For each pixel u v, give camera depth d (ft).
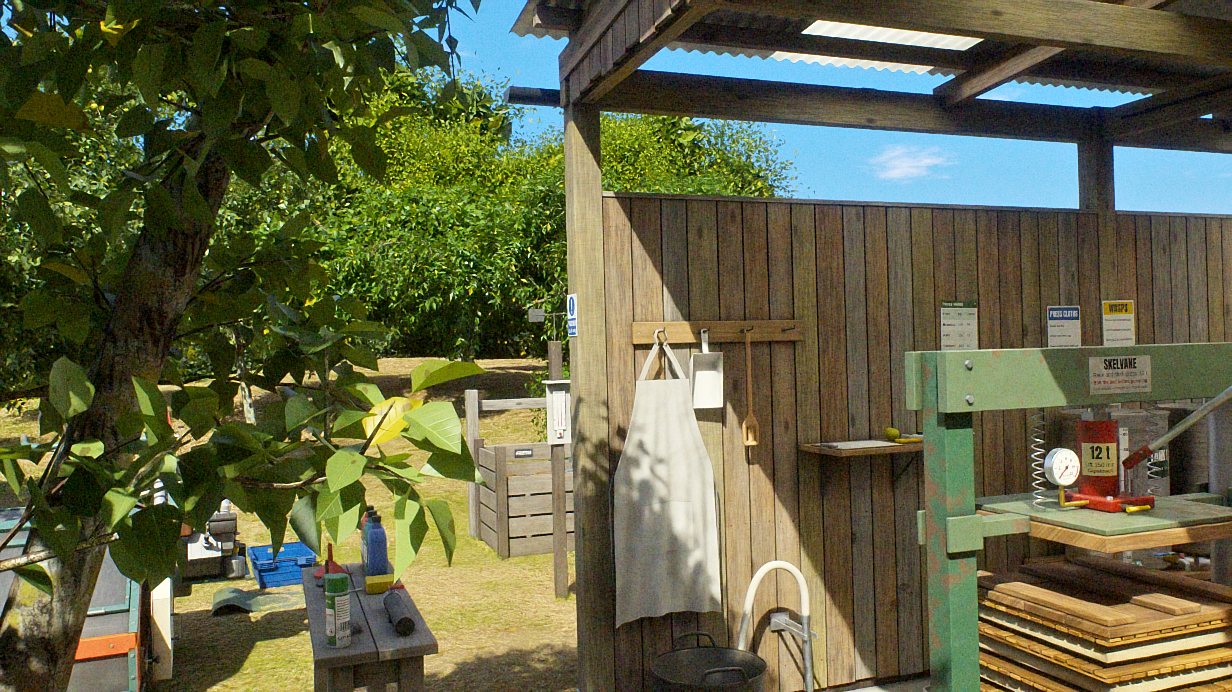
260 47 2.688
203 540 15.308
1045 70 14.441
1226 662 7.264
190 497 2.646
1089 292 15.496
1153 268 15.993
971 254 14.660
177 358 4.413
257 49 2.681
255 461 3.015
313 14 3.001
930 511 7.264
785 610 13.413
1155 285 16.004
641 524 12.345
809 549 13.565
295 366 4.819
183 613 19.022
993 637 7.816
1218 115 16.836
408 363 86.534
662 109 12.944
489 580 21.110
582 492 12.374
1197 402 16.314
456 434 2.357
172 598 15.236
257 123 3.662
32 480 2.824
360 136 4.003
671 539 12.545
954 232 14.560
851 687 13.850
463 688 14.351
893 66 14.591
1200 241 16.398
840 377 13.791
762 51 13.746
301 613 18.808
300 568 21.189
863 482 13.909
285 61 2.761
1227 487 8.172
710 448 13.038
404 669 8.987
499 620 17.944
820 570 13.624
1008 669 7.674
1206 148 16.584
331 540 26.111
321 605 10.394
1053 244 15.237
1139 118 14.905
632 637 12.591
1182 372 7.792
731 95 13.319
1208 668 7.165
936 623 7.228
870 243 14.013
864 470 13.918
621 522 12.268
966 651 7.122
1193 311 16.313
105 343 3.870
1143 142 16.061
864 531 13.902
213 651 16.431
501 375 60.177
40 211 3.095
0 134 2.867
